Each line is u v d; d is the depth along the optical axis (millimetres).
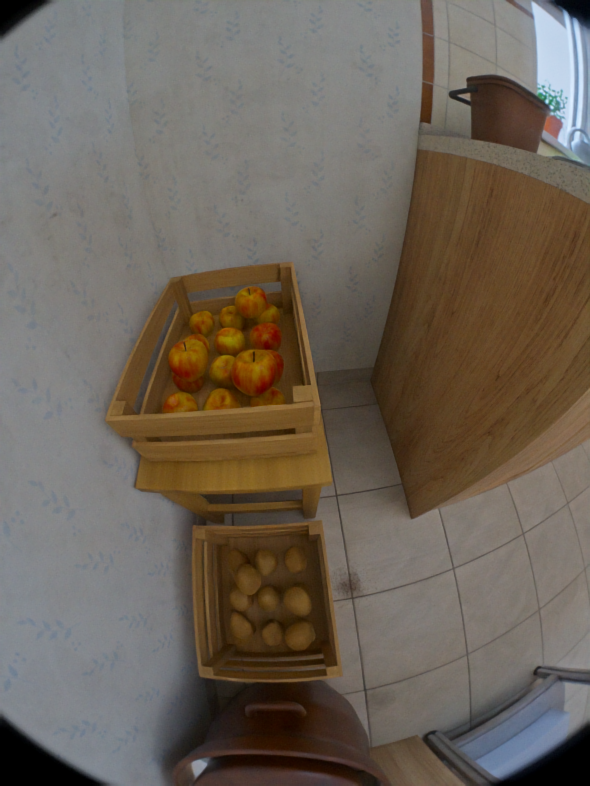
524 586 447
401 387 756
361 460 837
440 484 536
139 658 193
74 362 275
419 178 447
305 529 575
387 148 417
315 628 478
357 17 143
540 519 592
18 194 120
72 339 271
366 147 418
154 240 518
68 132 151
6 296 146
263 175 461
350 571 601
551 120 229
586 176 95
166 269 602
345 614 513
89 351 310
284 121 365
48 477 196
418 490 652
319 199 518
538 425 258
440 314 504
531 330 263
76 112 142
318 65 259
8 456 142
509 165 204
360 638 457
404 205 530
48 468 199
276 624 440
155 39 136
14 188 110
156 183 426
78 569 188
